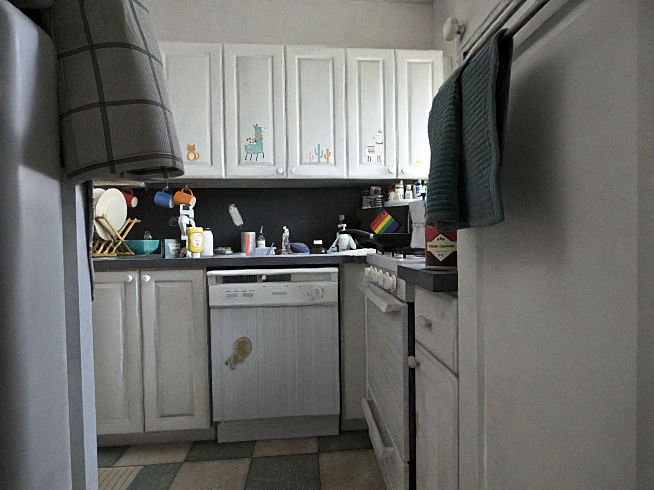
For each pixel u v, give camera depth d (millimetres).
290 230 2055
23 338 191
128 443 1484
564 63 359
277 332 1431
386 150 1779
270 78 1722
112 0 236
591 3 326
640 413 285
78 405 274
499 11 483
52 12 234
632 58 285
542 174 396
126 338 1399
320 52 1738
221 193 2013
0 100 181
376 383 1225
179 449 1449
